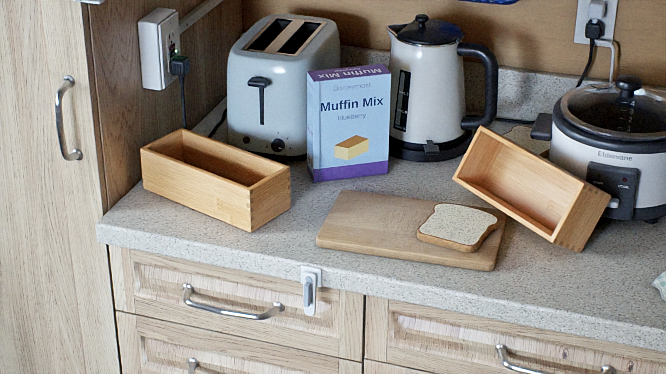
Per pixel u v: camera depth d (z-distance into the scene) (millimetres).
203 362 1926
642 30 2028
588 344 1655
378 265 1709
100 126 1790
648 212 1794
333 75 1867
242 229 1801
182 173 1835
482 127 1845
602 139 1754
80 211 1859
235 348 1886
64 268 1939
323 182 1940
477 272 1693
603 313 1600
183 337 1913
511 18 2099
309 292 1707
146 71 1886
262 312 1841
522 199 1834
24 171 1861
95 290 1930
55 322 1999
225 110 2183
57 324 2000
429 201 1851
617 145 1740
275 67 1925
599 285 1663
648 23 2018
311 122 1894
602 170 1756
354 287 1703
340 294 1762
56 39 1716
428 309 1720
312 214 1844
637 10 2014
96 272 1910
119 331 1956
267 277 1794
